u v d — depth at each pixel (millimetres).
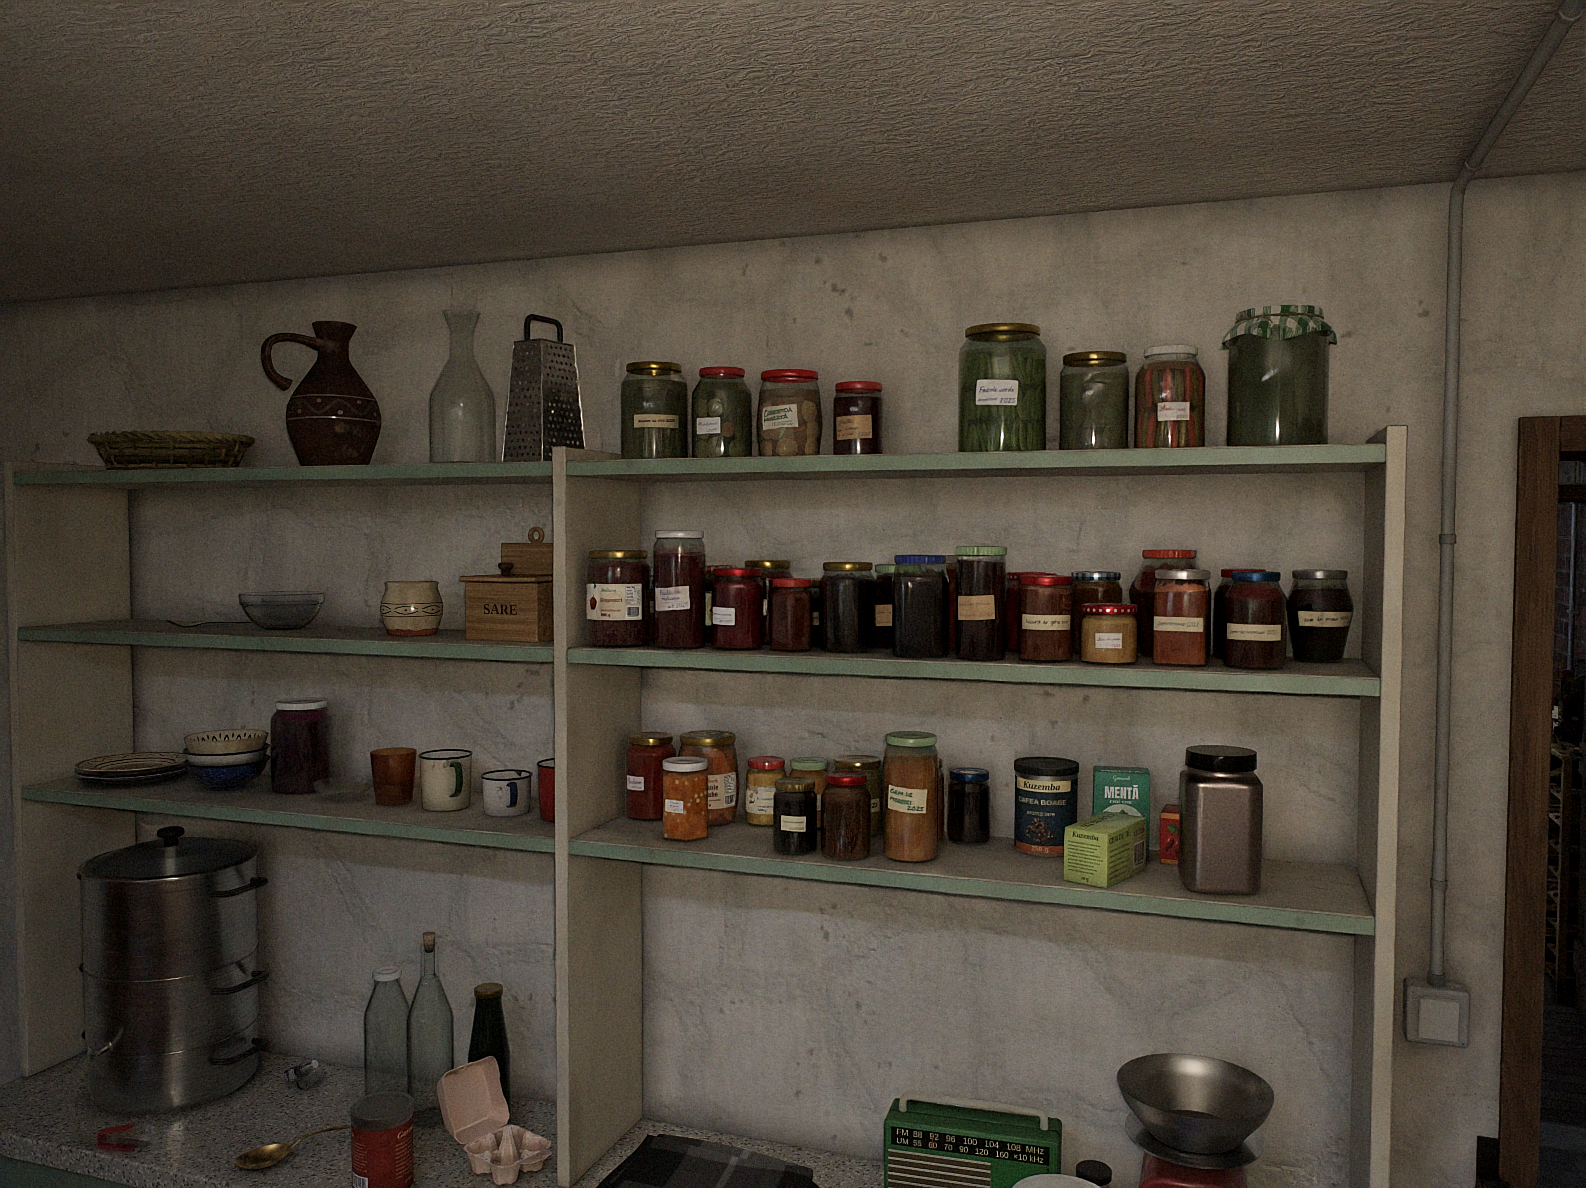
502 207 1727
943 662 1602
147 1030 2032
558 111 1335
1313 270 1653
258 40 1144
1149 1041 1770
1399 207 1616
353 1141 1791
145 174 1572
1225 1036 1732
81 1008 2287
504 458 1893
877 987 1903
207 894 2068
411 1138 1818
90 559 2289
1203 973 1739
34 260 2068
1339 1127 1688
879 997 1902
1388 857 1429
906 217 1777
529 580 1867
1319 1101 1695
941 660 1614
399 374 2150
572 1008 1818
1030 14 1084
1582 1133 3820
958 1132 1726
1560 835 4861
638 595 1788
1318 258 1651
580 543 1817
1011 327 1669
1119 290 1741
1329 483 1660
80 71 1222
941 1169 1733
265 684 2281
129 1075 2036
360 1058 2241
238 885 2122
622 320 2004
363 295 2175
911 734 1711
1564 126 1377
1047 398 1777
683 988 2018
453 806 1976
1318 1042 1694
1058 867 1652
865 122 1368
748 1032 1978
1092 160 1505
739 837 1812
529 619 1884
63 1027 2252
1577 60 1186
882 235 1851
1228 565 1704
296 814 1965
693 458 1709
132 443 2075
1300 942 1695
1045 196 1666
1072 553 1777
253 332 2260
